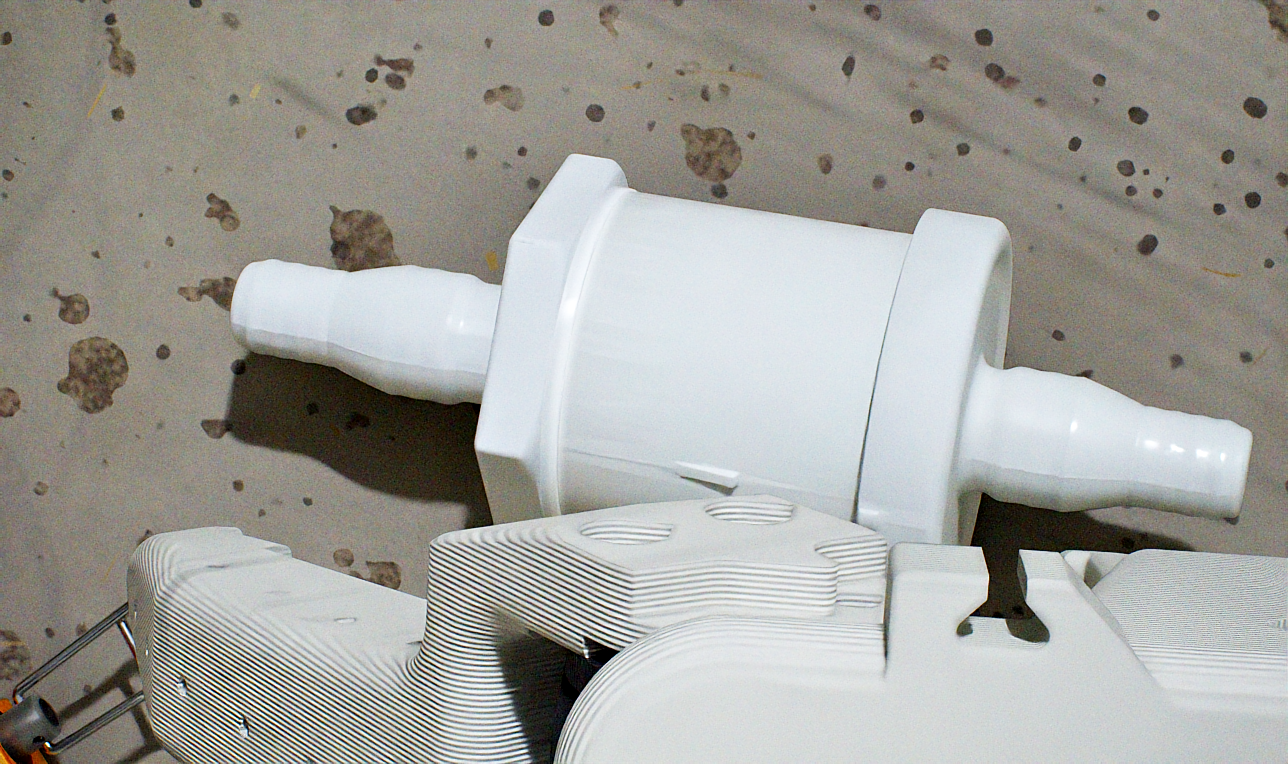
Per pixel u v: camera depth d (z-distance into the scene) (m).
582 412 0.318
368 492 0.359
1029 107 0.351
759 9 0.355
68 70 0.365
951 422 0.307
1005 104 0.351
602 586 0.180
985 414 0.321
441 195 0.359
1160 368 0.348
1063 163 0.350
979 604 0.167
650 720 0.169
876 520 0.310
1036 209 0.350
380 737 0.204
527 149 0.358
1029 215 0.350
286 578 0.230
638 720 0.169
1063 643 0.167
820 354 0.313
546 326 0.318
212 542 0.243
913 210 0.352
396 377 0.335
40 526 0.364
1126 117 0.349
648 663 0.169
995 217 0.351
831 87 0.354
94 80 0.364
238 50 0.362
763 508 0.195
